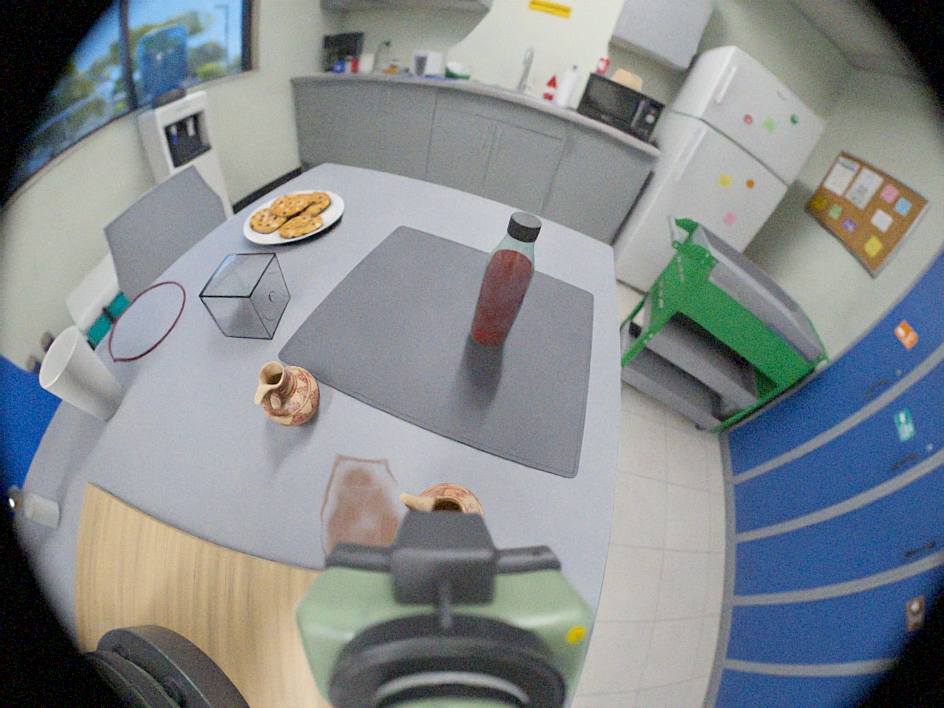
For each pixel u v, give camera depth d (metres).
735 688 0.360
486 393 0.323
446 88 1.315
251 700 0.067
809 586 0.408
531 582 0.082
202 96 0.613
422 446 0.273
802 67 0.650
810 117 0.618
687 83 1.089
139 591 0.074
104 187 0.445
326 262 0.391
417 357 0.330
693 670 0.540
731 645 0.536
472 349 0.355
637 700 0.479
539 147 1.496
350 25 1.291
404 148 1.677
